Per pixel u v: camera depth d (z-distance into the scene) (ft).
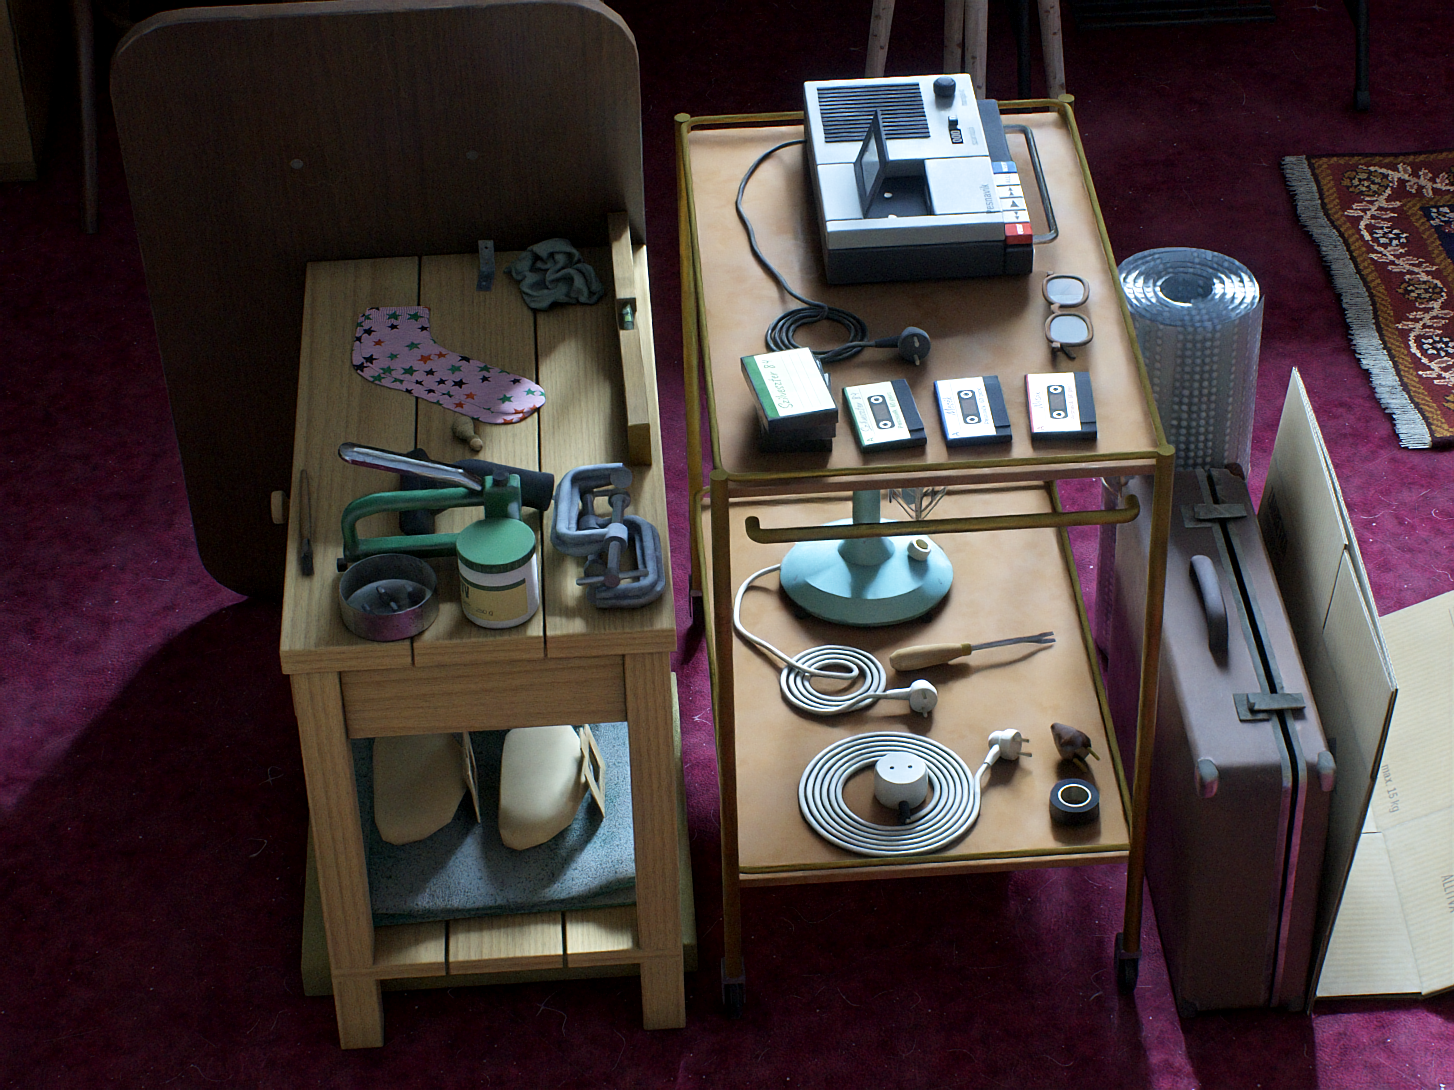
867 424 10.329
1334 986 11.565
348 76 11.472
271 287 12.166
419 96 11.561
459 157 11.778
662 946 11.261
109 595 13.468
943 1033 11.471
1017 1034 11.462
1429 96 16.461
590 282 11.887
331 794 10.741
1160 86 16.579
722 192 11.482
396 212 11.945
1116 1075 11.303
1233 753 10.883
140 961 11.807
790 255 11.159
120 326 15.017
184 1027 11.548
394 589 10.546
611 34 11.424
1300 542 11.806
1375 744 10.805
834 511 12.718
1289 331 14.844
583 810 11.715
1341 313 14.952
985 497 12.774
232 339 12.342
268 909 12.007
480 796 11.787
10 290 15.266
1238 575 12.242
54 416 14.468
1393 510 13.789
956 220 10.898
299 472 11.057
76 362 14.794
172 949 11.853
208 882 12.124
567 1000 11.623
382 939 11.315
